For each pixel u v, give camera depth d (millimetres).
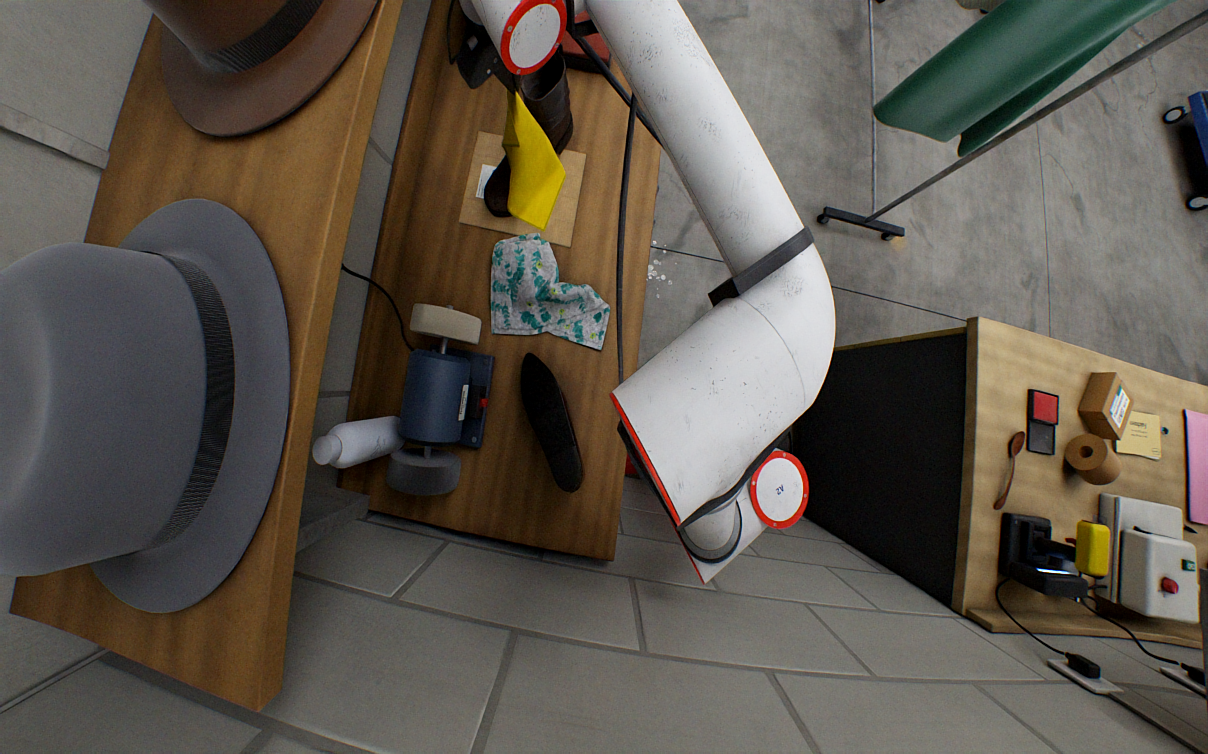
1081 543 626
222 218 260
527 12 288
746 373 255
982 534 777
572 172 821
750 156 282
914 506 959
